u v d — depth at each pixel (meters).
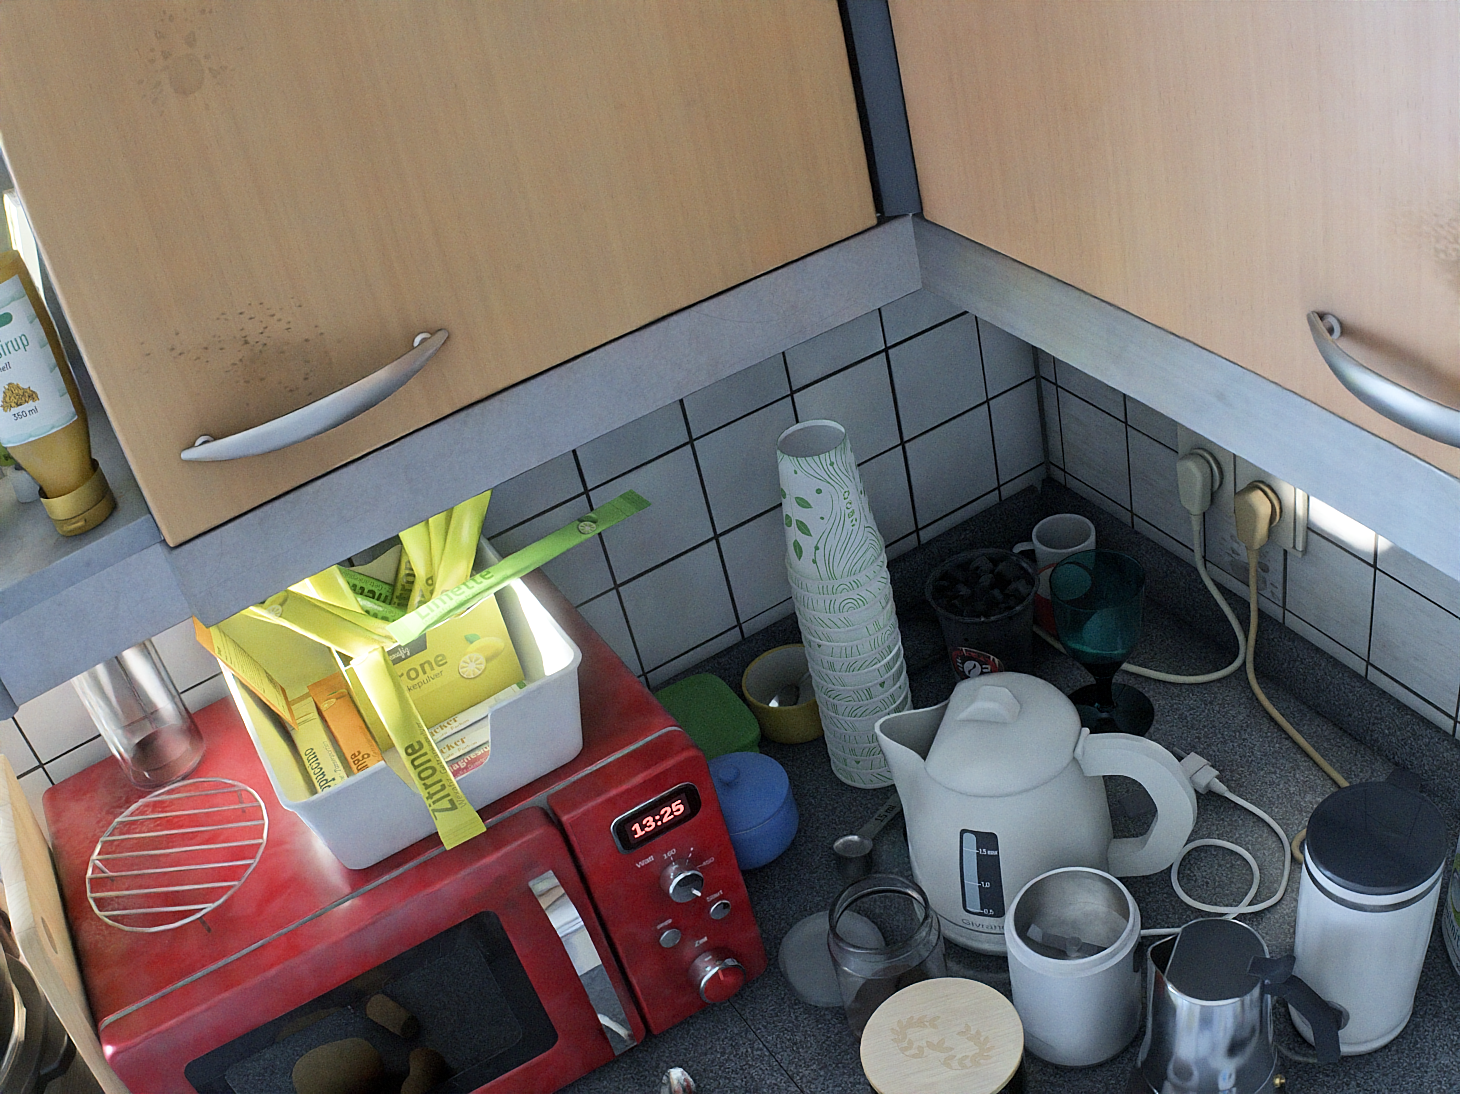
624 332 0.835
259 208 0.693
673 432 1.271
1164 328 0.732
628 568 1.308
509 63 0.729
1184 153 0.655
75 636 0.756
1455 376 0.566
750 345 0.888
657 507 1.296
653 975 1.059
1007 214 0.807
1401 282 0.571
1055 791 1.038
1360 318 0.603
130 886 0.961
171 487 0.730
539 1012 1.020
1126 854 1.095
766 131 0.825
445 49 0.708
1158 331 0.743
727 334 0.876
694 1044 1.097
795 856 1.238
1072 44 0.687
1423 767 1.151
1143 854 1.089
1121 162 0.699
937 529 1.483
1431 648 1.115
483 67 0.722
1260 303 0.657
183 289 0.689
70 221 0.643
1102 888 1.012
